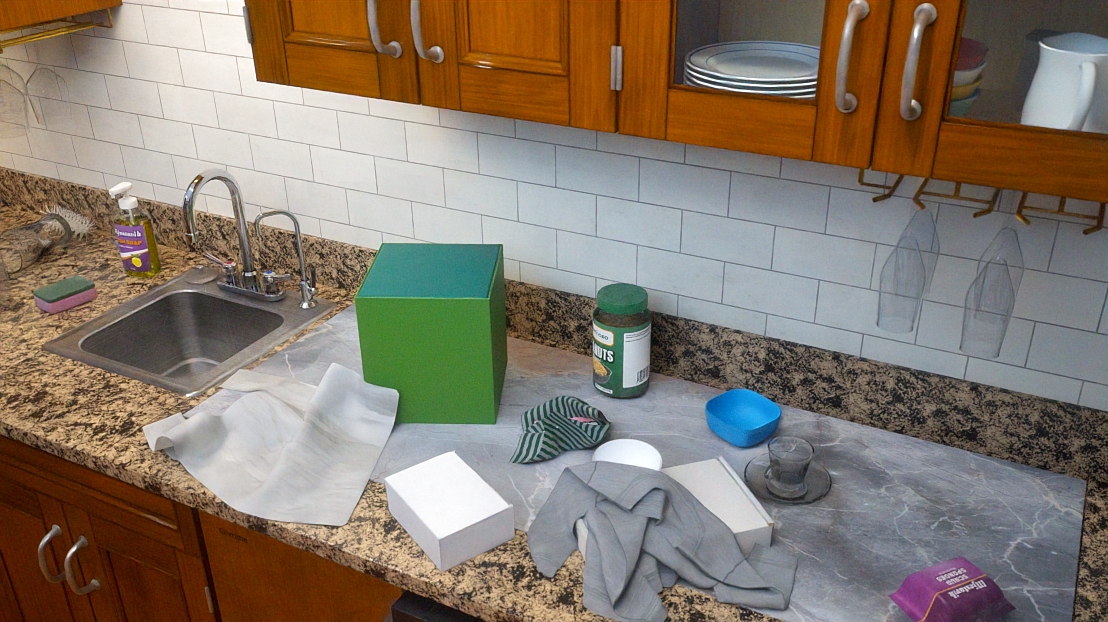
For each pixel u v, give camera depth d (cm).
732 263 159.3
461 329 150.2
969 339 146.5
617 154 160.9
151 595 170.8
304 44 138.9
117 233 203.7
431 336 151.0
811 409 161.0
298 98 187.4
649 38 115.0
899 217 143.8
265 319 195.1
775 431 155.3
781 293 157.5
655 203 161.3
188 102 201.4
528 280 179.9
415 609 130.6
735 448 151.5
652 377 169.8
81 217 231.3
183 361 206.3
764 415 155.9
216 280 205.5
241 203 191.7
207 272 206.9
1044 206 134.2
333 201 194.1
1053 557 129.7
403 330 150.8
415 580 128.3
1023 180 102.6
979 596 115.3
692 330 166.6
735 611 122.1
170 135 207.8
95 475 163.0
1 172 238.4
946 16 99.6
